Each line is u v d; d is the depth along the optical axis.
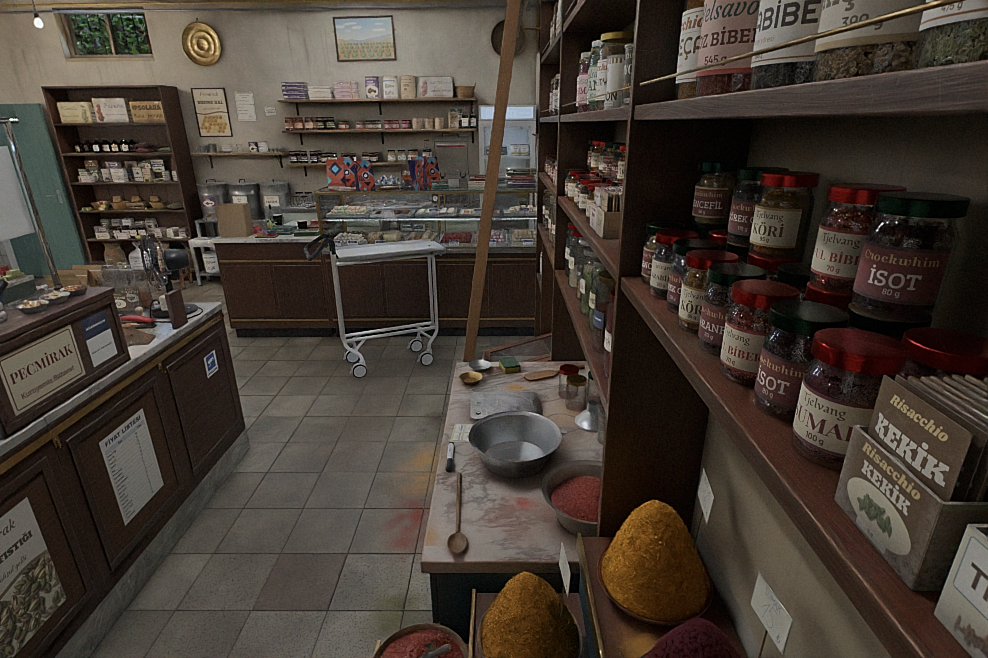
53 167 6.350
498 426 1.667
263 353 4.503
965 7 0.301
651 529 0.940
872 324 0.459
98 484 1.984
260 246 4.507
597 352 1.344
